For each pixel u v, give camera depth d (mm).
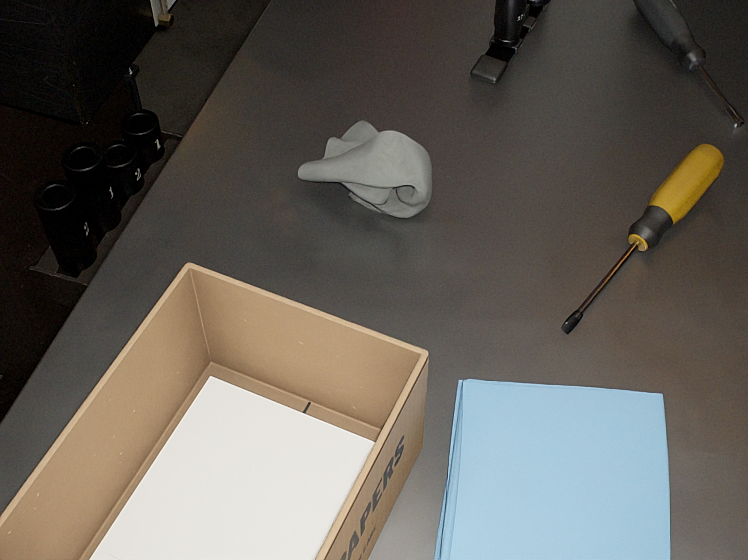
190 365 716
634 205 849
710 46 975
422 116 915
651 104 925
